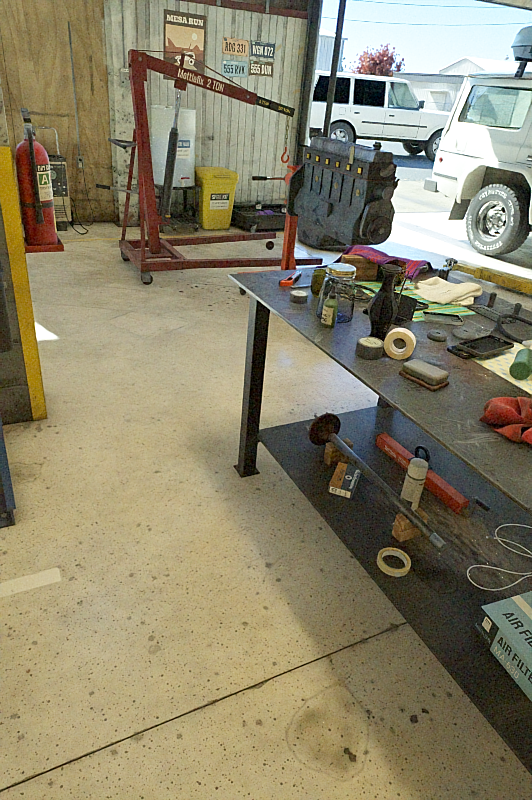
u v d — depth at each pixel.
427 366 1.401
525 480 1.070
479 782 1.398
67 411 2.735
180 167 5.681
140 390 2.972
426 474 2.085
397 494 2.047
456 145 6.268
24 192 2.214
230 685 1.567
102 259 4.943
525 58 5.479
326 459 2.173
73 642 1.645
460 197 6.328
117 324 3.714
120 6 5.037
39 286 4.223
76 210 5.965
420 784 1.383
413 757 1.437
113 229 5.892
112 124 5.709
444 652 1.480
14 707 1.467
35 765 1.351
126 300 4.113
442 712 1.549
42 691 1.510
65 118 5.514
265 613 1.789
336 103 13.641
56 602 1.762
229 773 1.369
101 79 5.489
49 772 1.340
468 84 6.124
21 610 1.727
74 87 5.361
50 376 3.027
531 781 1.410
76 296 4.103
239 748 1.422
